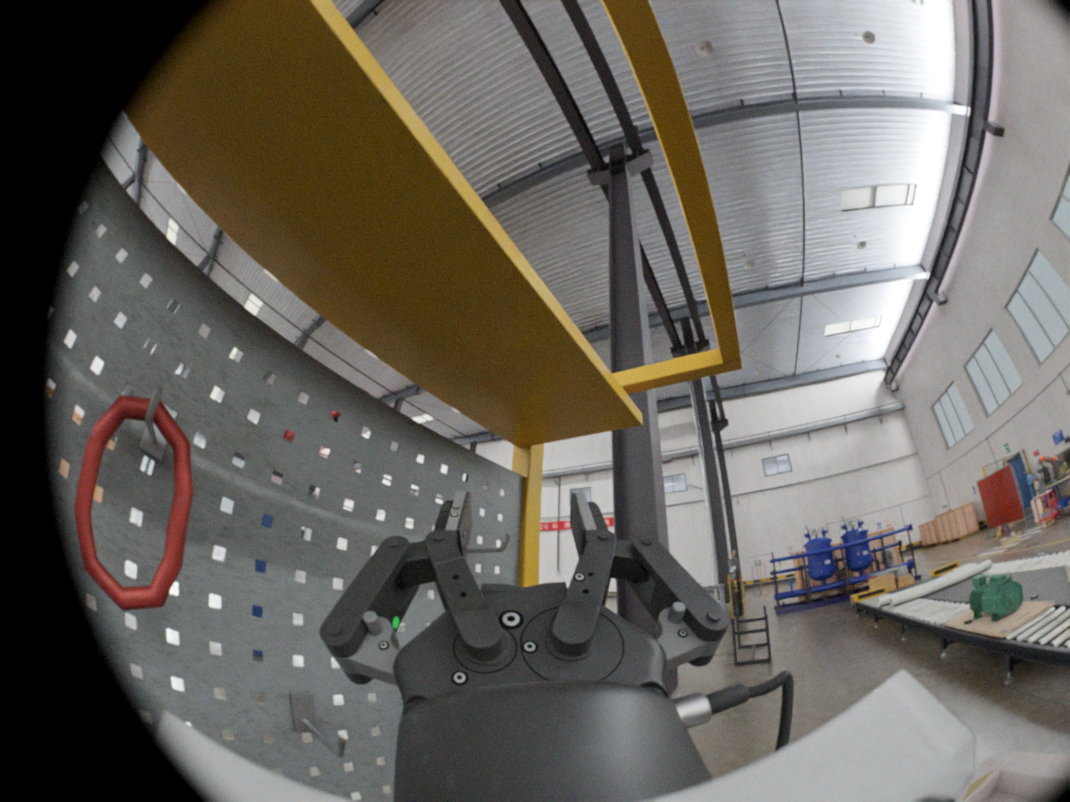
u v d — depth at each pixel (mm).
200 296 111
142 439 58
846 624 3399
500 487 460
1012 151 3386
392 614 88
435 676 62
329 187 144
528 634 85
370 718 157
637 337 3795
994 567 2189
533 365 348
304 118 94
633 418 467
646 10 125
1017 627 770
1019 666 629
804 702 1553
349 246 190
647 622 2362
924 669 1309
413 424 336
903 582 3635
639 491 2938
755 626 4789
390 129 126
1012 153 3426
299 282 204
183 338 98
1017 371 6183
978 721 489
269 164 107
